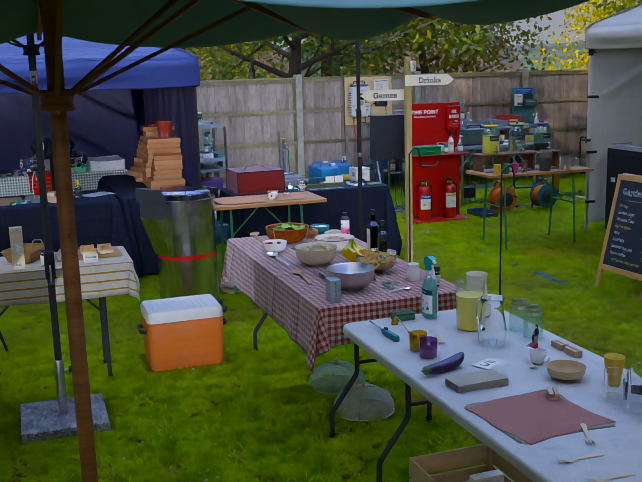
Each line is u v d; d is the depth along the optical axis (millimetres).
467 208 11187
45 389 5202
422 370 3121
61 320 6594
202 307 5503
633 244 6829
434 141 10369
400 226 10007
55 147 2106
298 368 5413
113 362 5657
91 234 7632
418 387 3088
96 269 5109
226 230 9318
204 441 4396
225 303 6957
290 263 5007
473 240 9153
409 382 3159
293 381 5239
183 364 5517
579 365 3119
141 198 6384
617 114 9510
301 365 5519
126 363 5641
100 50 8075
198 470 4016
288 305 4500
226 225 9306
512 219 10329
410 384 3152
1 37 2887
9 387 5179
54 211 7507
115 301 7111
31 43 4232
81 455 2268
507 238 9212
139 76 7968
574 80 14545
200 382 5254
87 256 5174
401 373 3222
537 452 2508
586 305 6633
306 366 5453
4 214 7369
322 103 13183
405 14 2441
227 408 4805
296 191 7871
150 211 6382
